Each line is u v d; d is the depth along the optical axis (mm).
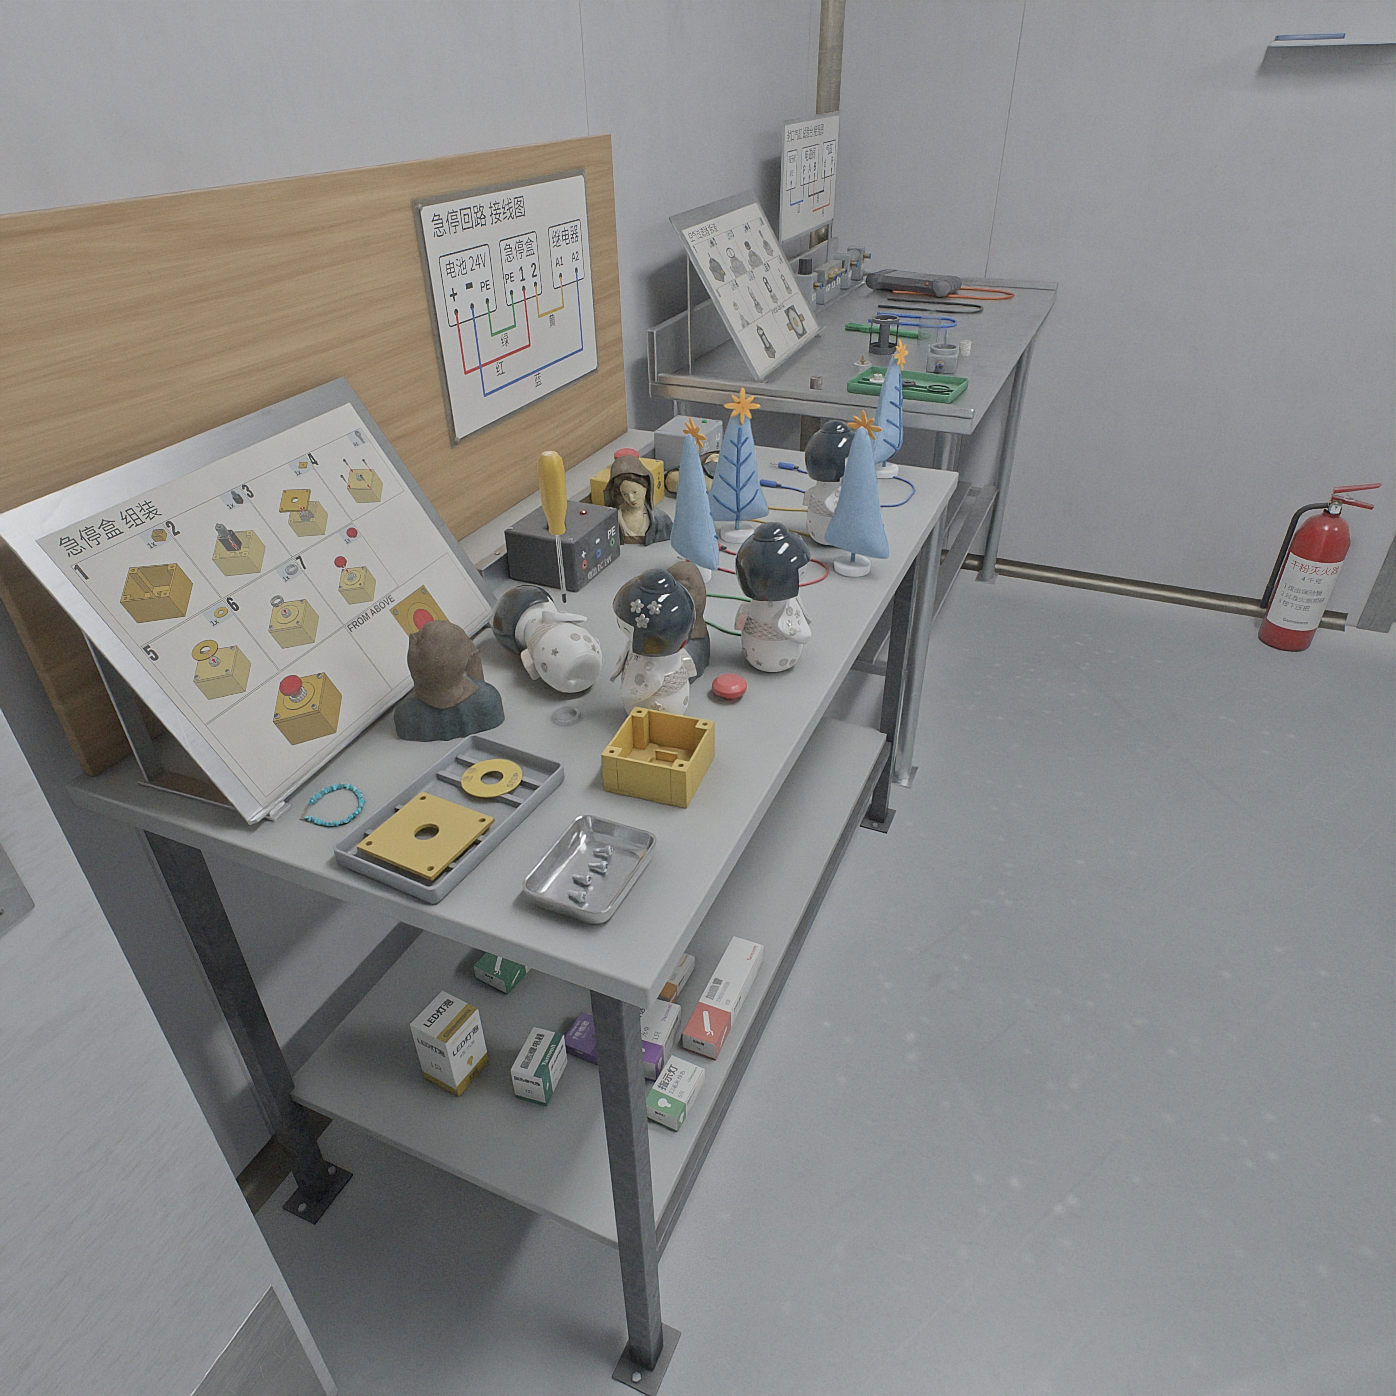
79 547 861
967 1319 1276
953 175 2599
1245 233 2412
